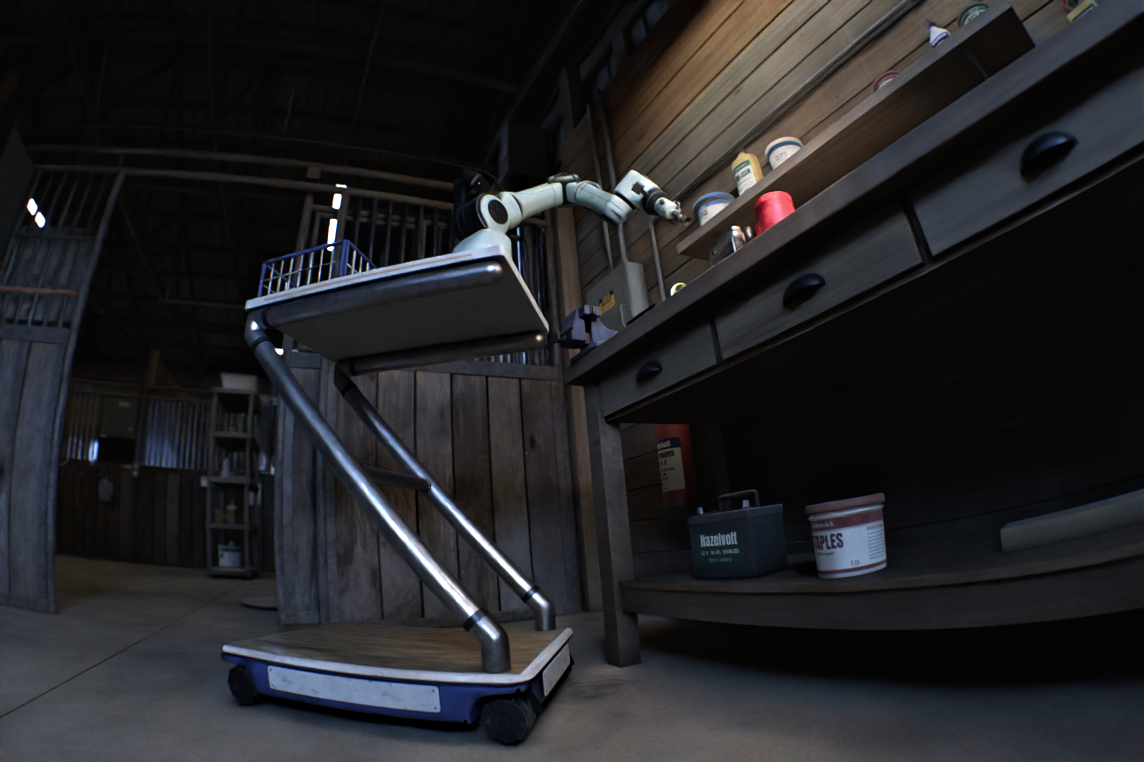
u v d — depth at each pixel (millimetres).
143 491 5010
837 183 765
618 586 1362
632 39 2982
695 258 2050
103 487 4674
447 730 856
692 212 2077
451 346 1493
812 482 1477
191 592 2752
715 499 1853
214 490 5493
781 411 1615
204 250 6883
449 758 719
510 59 4187
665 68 2280
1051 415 855
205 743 623
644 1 2760
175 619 1738
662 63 2304
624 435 2419
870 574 780
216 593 2869
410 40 4977
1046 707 450
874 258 760
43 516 1364
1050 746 356
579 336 1475
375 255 8072
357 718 891
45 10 2778
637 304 2283
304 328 1302
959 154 607
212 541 5291
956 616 579
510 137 3732
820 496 1444
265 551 5539
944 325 925
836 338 954
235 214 6639
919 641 980
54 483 1437
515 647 1043
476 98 6061
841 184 758
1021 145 516
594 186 1522
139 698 744
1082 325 792
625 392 1402
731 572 1107
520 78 4880
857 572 805
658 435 1943
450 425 2386
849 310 819
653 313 1216
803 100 1545
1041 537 574
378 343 1457
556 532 2463
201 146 5546
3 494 1277
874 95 1096
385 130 6315
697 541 1210
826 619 789
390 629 1277
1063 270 676
